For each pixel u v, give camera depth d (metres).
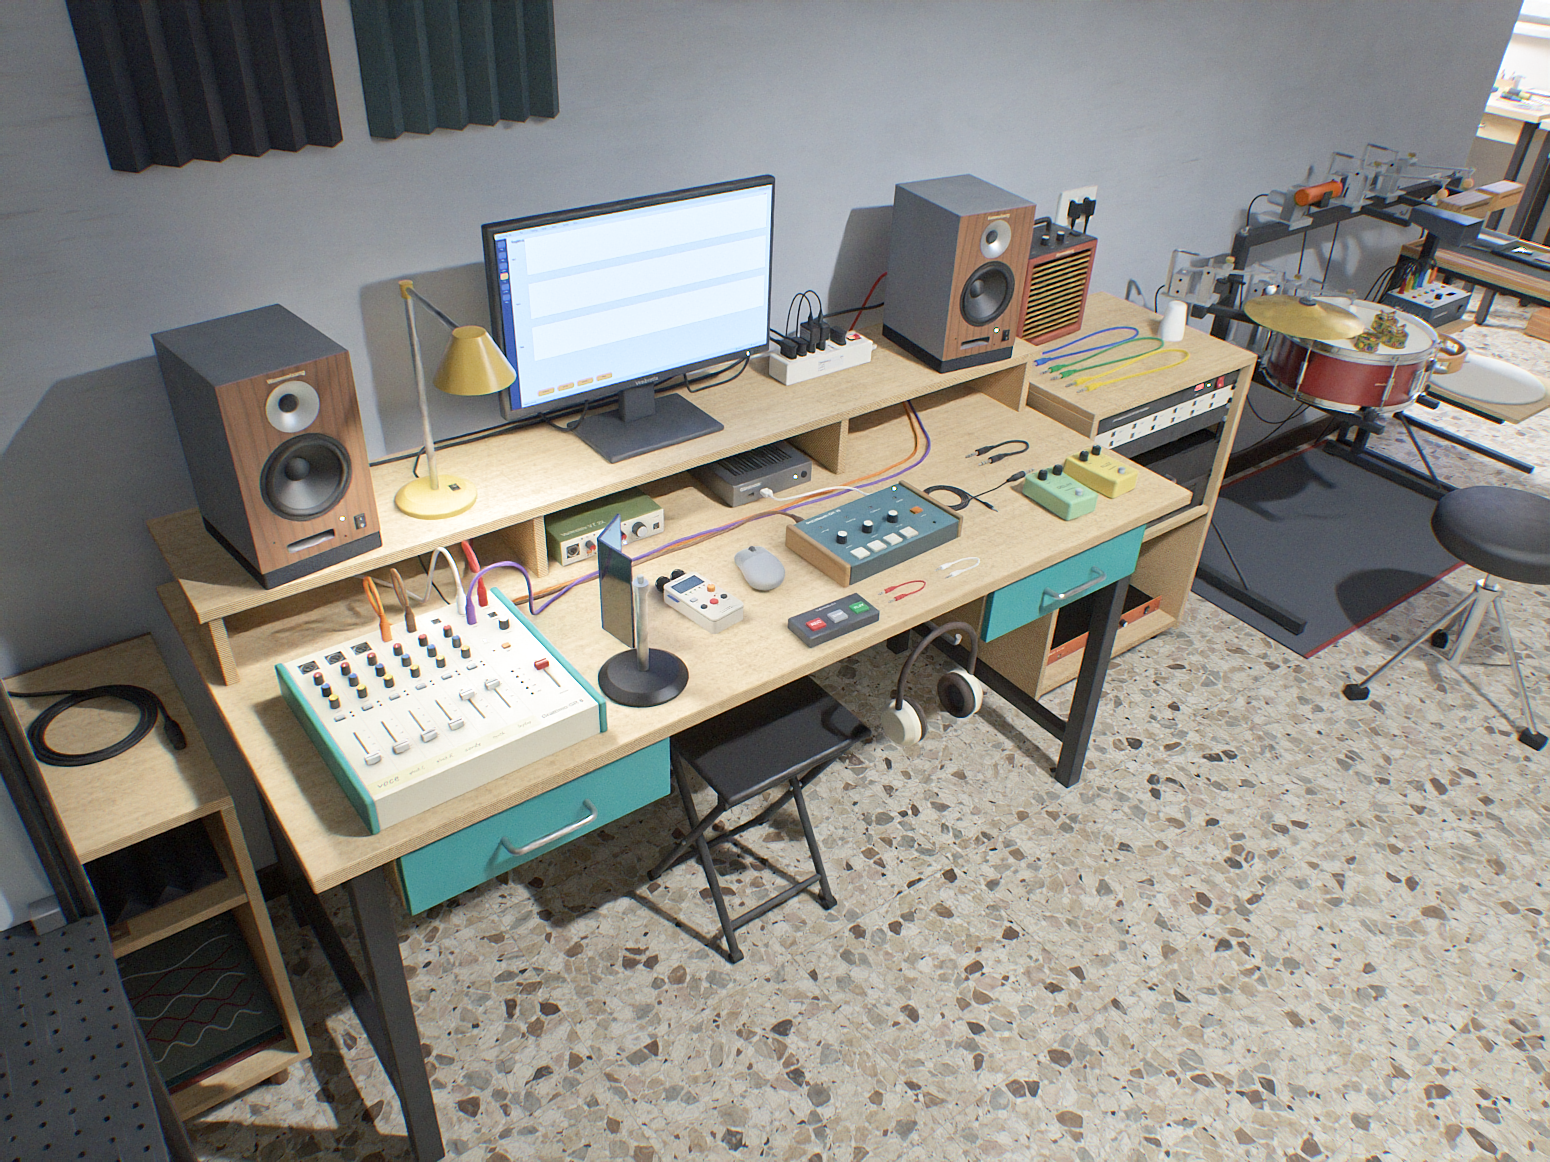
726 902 2.287
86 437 1.667
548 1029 2.047
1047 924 2.273
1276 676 2.925
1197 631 3.066
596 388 1.886
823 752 1.987
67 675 1.754
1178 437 2.591
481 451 1.915
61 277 1.554
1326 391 2.869
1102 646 2.352
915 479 2.165
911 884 2.341
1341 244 3.491
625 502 1.967
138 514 1.763
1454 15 3.261
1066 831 2.473
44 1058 1.172
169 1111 1.497
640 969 2.154
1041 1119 1.945
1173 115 2.749
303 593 1.809
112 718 1.682
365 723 1.498
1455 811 2.564
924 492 2.122
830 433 2.142
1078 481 2.172
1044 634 2.638
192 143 1.564
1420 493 3.693
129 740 1.638
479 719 1.512
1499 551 2.519
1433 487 3.653
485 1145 1.874
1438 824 2.530
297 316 1.590
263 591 1.582
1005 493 2.136
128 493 1.739
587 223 1.735
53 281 1.551
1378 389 2.834
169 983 1.963
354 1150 1.859
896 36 2.170
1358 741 2.739
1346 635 3.070
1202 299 2.742
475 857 1.516
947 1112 1.949
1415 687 2.910
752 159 2.111
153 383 1.686
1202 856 2.430
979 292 2.189
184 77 1.514
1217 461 2.739
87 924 1.308
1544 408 3.559
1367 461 3.787
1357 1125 1.957
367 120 1.688
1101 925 2.275
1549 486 3.774
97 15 1.413
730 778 1.927
